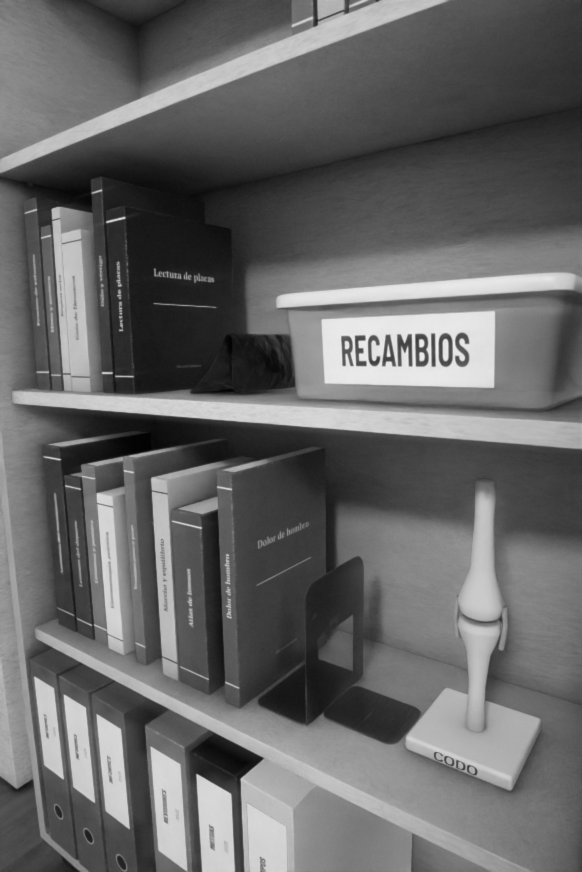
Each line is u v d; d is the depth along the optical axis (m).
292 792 0.586
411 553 0.767
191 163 0.746
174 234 0.731
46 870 0.940
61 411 0.884
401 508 0.767
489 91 0.542
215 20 0.838
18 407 0.828
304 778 0.579
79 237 0.722
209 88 0.531
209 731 0.688
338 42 0.450
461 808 0.513
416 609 0.773
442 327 0.475
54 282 0.770
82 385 0.760
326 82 0.521
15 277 0.808
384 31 0.435
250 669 0.677
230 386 0.696
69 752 0.821
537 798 0.522
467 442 0.701
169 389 0.746
